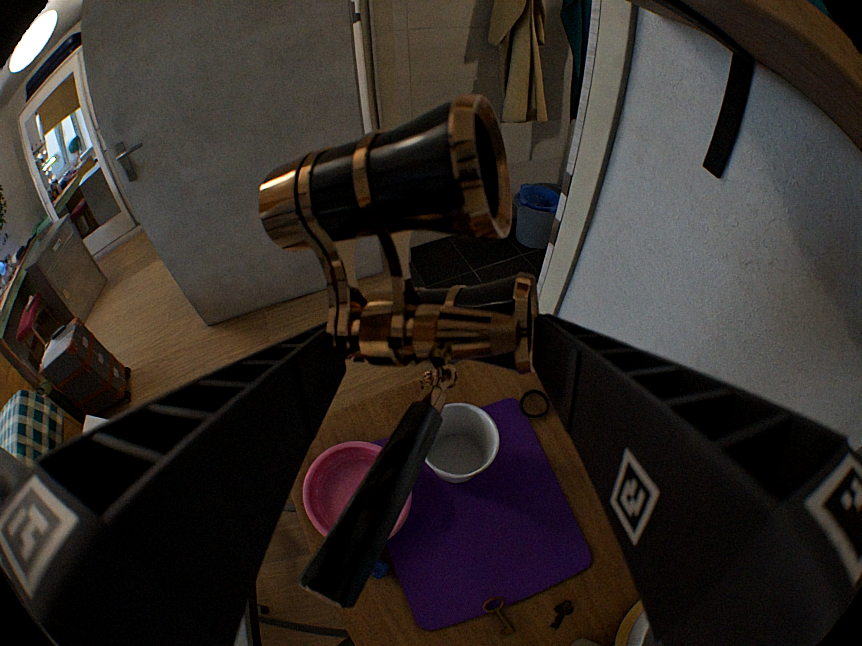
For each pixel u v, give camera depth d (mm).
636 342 394
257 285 1512
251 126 956
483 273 1752
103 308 1697
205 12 530
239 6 578
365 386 1390
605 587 283
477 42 1097
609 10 197
